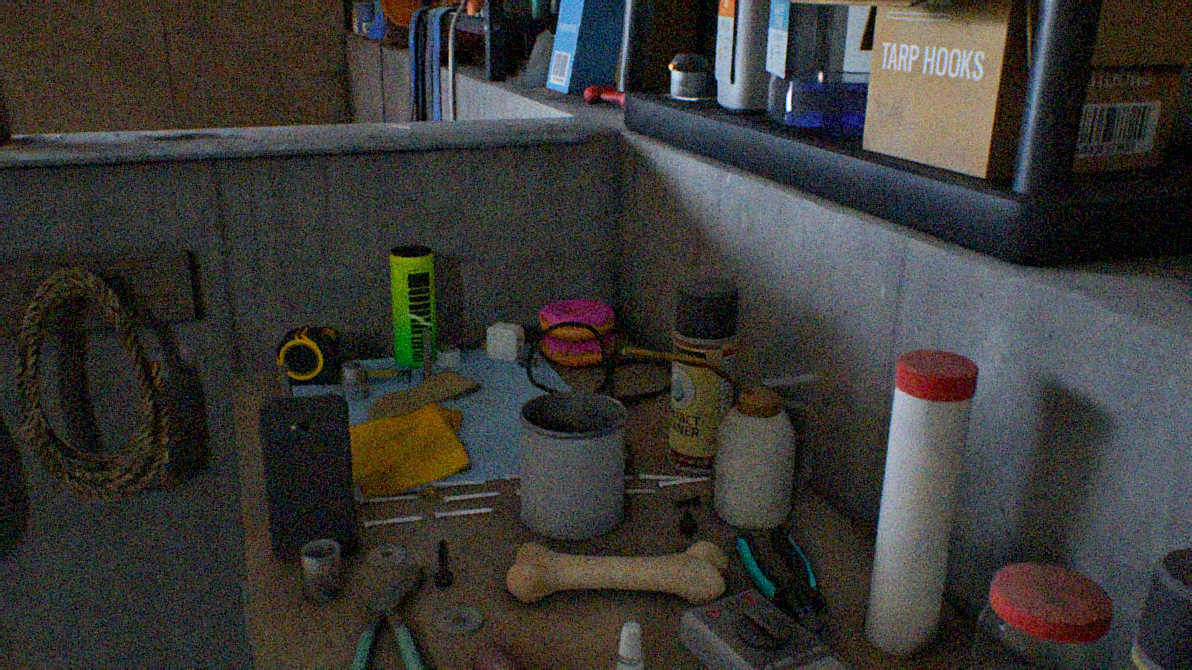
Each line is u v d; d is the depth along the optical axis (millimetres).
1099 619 620
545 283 1504
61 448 1294
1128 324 670
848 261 962
